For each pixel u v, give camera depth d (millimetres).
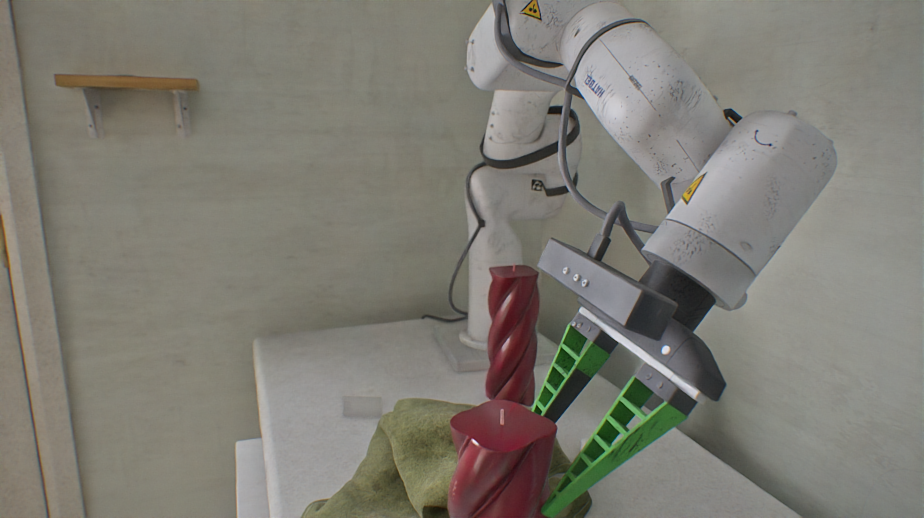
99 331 1093
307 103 1137
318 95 1141
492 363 871
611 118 456
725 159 419
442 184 1268
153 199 1078
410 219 1259
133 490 1175
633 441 394
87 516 1155
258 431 1240
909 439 640
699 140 447
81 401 1107
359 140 1187
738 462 868
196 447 1201
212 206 1116
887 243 648
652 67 442
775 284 787
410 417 687
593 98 480
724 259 401
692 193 426
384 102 1188
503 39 644
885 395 661
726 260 401
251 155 1121
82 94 951
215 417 1202
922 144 608
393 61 1177
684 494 680
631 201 1061
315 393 915
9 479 1095
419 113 1218
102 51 1003
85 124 1017
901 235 633
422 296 1307
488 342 873
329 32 1124
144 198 1073
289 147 1142
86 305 1076
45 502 1126
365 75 1164
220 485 1236
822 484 742
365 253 1240
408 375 984
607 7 610
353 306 1255
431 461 649
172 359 1149
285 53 1105
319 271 1214
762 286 807
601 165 1140
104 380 1114
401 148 1220
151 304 1115
